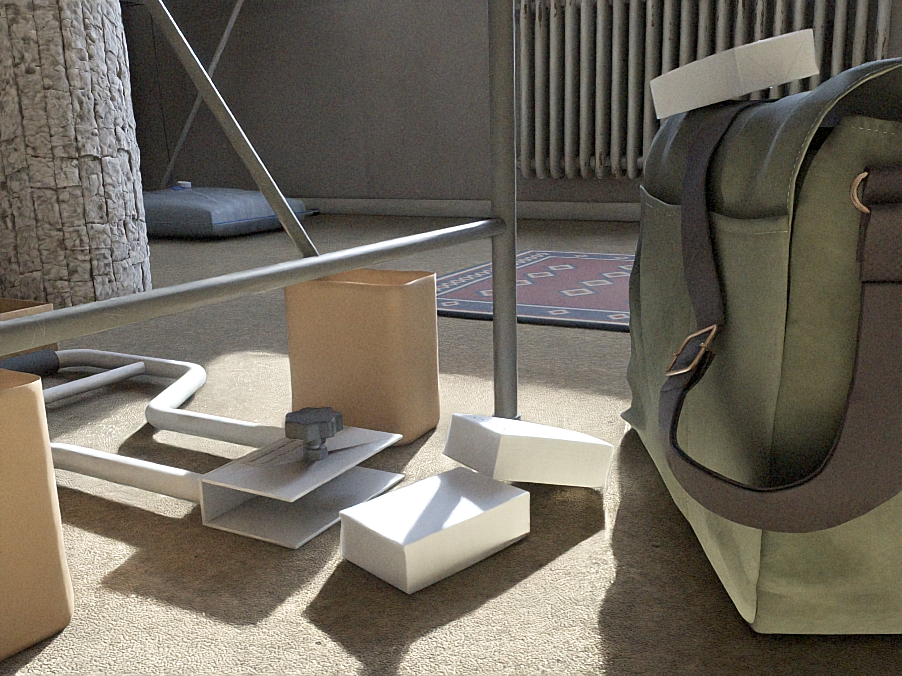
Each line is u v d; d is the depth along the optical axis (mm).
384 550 528
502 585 529
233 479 608
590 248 2084
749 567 450
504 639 472
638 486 671
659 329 636
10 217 1393
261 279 465
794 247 405
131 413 890
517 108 2815
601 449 655
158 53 3564
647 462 720
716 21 2452
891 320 382
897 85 462
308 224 2885
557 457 633
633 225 2579
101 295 1462
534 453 620
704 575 534
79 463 691
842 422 392
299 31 3184
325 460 639
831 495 398
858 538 420
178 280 1760
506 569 548
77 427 850
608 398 897
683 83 664
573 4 2512
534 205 2846
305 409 653
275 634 482
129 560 573
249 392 953
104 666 457
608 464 662
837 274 397
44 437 470
